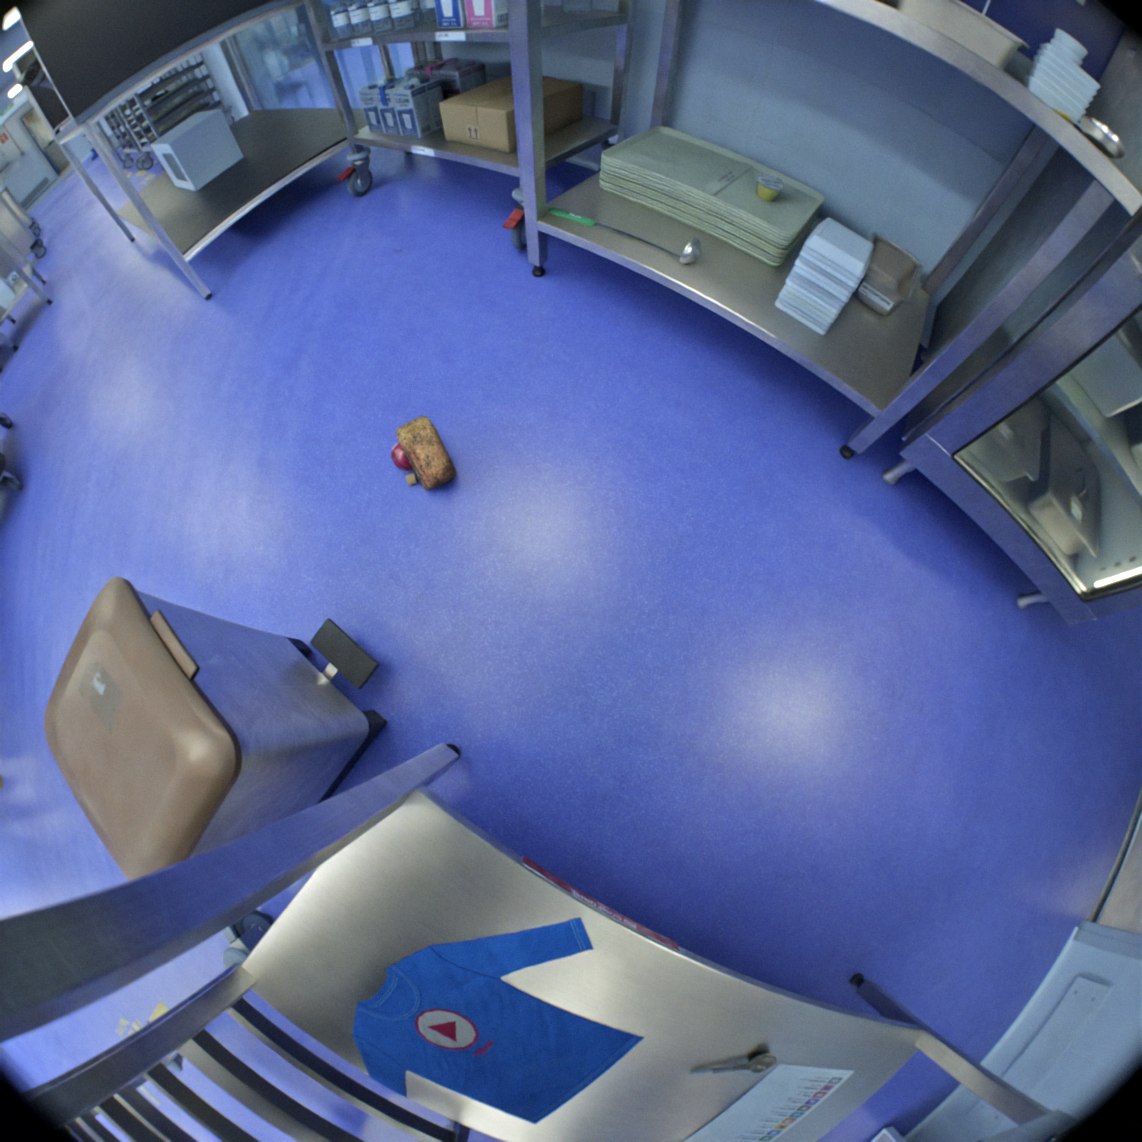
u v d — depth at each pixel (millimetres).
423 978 430
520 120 678
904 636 861
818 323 830
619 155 895
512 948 450
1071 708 780
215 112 885
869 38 443
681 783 787
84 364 1135
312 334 1089
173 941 110
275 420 1009
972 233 680
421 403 1013
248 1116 384
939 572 902
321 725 563
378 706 825
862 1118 403
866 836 737
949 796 748
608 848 752
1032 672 821
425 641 863
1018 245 516
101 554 906
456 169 1333
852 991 610
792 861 732
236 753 348
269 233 1265
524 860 502
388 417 1004
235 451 986
